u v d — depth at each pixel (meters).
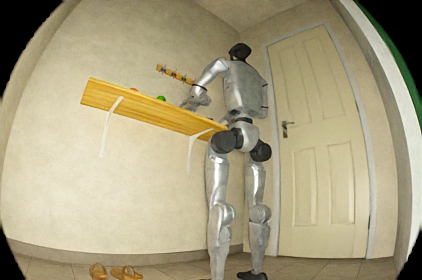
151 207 1.148
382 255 0.776
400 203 0.697
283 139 1.562
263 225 0.908
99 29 0.972
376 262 0.729
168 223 1.209
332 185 1.204
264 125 1.724
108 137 1.018
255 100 0.964
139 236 1.061
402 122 0.495
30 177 0.667
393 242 0.738
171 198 1.253
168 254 1.158
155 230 1.140
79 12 0.835
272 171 1.589
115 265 0.912
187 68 1.491
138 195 1.103
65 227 0.771
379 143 0.954
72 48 0.845
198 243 1.341
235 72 0.933
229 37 1.997
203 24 1.721
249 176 0.993
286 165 1.505
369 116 1.024
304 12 1.479
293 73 1.564
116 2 1.048
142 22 1.223
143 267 0.993
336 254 1.049
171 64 1.385
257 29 1.968
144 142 1.175
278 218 1.455
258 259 0.871
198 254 1.314
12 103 0.513
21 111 0.632
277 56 1.713
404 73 0.440
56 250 0.694
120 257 0.945
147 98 0.910
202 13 1.744
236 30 2.147
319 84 1.367
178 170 1.320
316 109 1.368
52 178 0.763
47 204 0.720
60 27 0.751
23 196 0.620
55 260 0.673
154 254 1.094
